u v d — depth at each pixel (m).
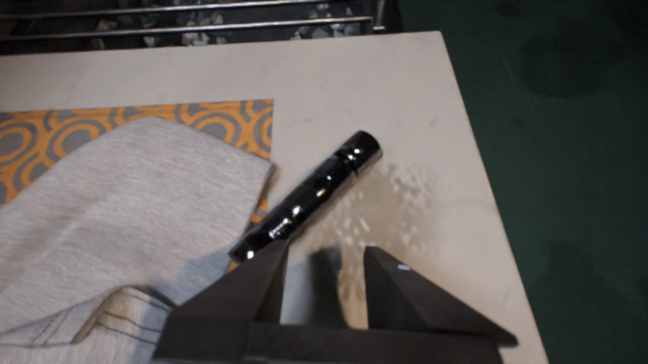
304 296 0.204
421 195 0.234
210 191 0.225
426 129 0.263
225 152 0.232
